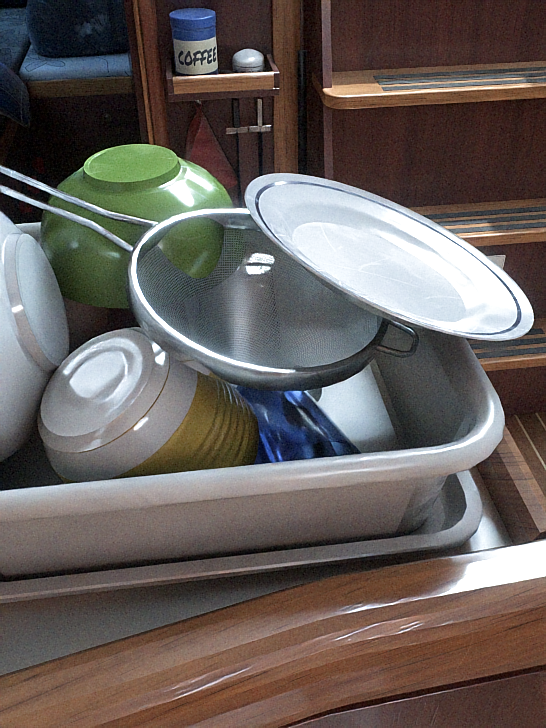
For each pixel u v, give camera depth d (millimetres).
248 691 364
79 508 361
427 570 398
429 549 432
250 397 558
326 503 415
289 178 505
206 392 416
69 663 360
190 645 365
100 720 343
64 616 424
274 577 443
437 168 1554
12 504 357
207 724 367
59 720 339
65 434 394
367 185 1557
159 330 394
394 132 1492
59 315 460
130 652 363
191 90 1420
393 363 544
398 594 387
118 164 497
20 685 350
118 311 555
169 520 407
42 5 2626
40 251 452
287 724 405
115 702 346
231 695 361
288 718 393
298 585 398
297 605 382
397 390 534
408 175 1555
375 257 486
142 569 422
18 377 400
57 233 483
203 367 390
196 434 405
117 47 2717
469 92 1396
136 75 1548
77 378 421
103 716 344
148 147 519
